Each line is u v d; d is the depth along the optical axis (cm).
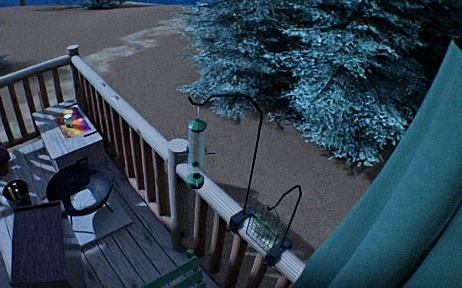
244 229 150.1
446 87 17.6
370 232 25.9
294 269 129.6
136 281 218.0
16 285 137.4
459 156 15.4
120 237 250.4
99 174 266.3
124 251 239.5
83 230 247.8
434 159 18.0
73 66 321.5
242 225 151.6
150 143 206.1
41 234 169.1
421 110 21.5
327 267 35.0
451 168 16.0
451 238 16.9
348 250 31.6
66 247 169.2
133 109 230.9
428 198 17.8
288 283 138.8
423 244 18.8
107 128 284.0
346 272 27.4
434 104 19.7
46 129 289.8
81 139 279.0
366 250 24.8
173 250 243.0
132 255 237.0
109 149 311.2
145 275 222.9
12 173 301.7
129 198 286.1
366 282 22.8
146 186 248.4
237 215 153.7
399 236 20.1
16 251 156.4
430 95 20.4
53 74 312.9
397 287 22.5
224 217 159.9
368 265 23.2
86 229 248.9
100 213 264.1
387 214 23.3
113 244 244.1
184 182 196.8
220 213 161.9
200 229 196.6
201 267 231.1
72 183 262.9
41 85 309.2
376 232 24.2
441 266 17.7
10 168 307.6
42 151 333.5
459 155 15.4
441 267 17.7
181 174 183.7
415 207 19.1
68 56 314.1
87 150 278.0
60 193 235.0
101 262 229.1
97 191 260.0
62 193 253.0
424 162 19.2
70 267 163.8
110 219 259.6
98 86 262.0
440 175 16.9
